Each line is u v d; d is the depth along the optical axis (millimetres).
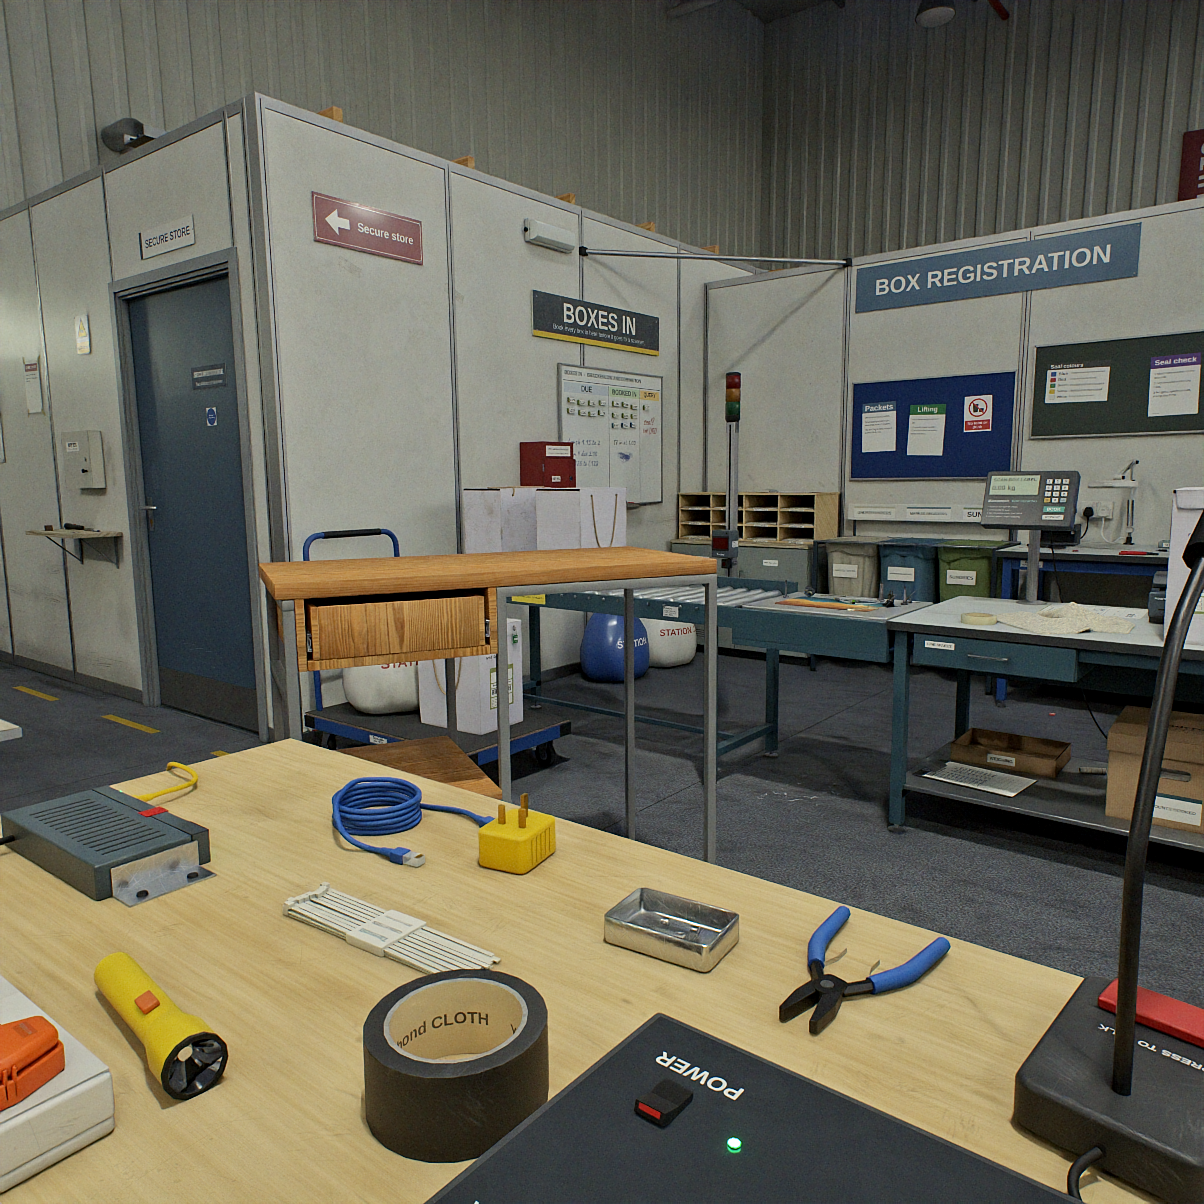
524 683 4625
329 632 1900
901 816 3038
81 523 5149
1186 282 4601
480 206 4645
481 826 925
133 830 855
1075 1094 484
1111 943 2341
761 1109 395
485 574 2025
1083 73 13297
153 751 4057
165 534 4639
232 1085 545
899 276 5456
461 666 3547
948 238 14665
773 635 3235
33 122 7516
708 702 2304
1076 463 4989
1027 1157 483
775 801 3349
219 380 4156
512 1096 491
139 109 8137
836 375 5774
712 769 2332
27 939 722
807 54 15736
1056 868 2776
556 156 12259
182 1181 473
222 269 3974
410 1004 548
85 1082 498
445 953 679
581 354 5338
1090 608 3174
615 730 4296
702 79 14770
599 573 2137
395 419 4328
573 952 688
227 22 8695
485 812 974
